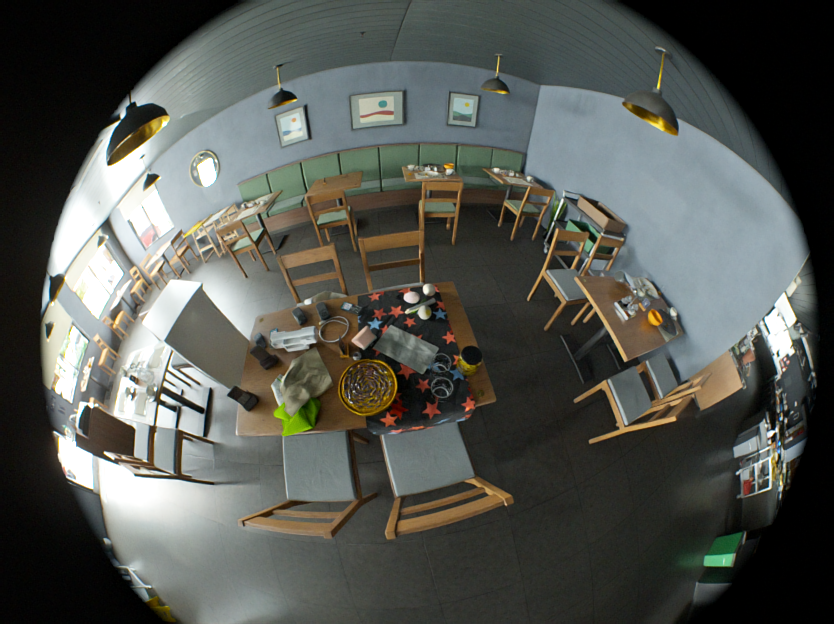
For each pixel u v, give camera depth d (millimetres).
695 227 818
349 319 1071
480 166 3010
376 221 2978
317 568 854
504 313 2091
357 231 2823
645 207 1316
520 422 1535
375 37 591
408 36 633
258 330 1017
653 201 1185
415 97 1933
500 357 1832
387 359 956
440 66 1489
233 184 2166
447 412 848
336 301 1133
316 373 906
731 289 592
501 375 1743
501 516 1159
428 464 973
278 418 782
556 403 1612
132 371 720
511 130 2497
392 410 839
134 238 1430
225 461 1172
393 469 952
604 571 731
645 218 1372
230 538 795
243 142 1667
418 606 750
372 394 837
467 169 3038
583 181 2026
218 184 2006
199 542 627
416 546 1042
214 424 1322
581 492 1199
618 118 996
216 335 919
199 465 1075
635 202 1416
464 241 2728
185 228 2229
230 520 895
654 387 1222
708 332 913
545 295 2266
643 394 1154
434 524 534
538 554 961
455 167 2992
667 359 1439
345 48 707
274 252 2554
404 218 3030
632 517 972
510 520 1138
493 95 1939
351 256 2501
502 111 2191
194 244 2610
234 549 745
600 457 1337
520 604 710
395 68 1453
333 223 2185
